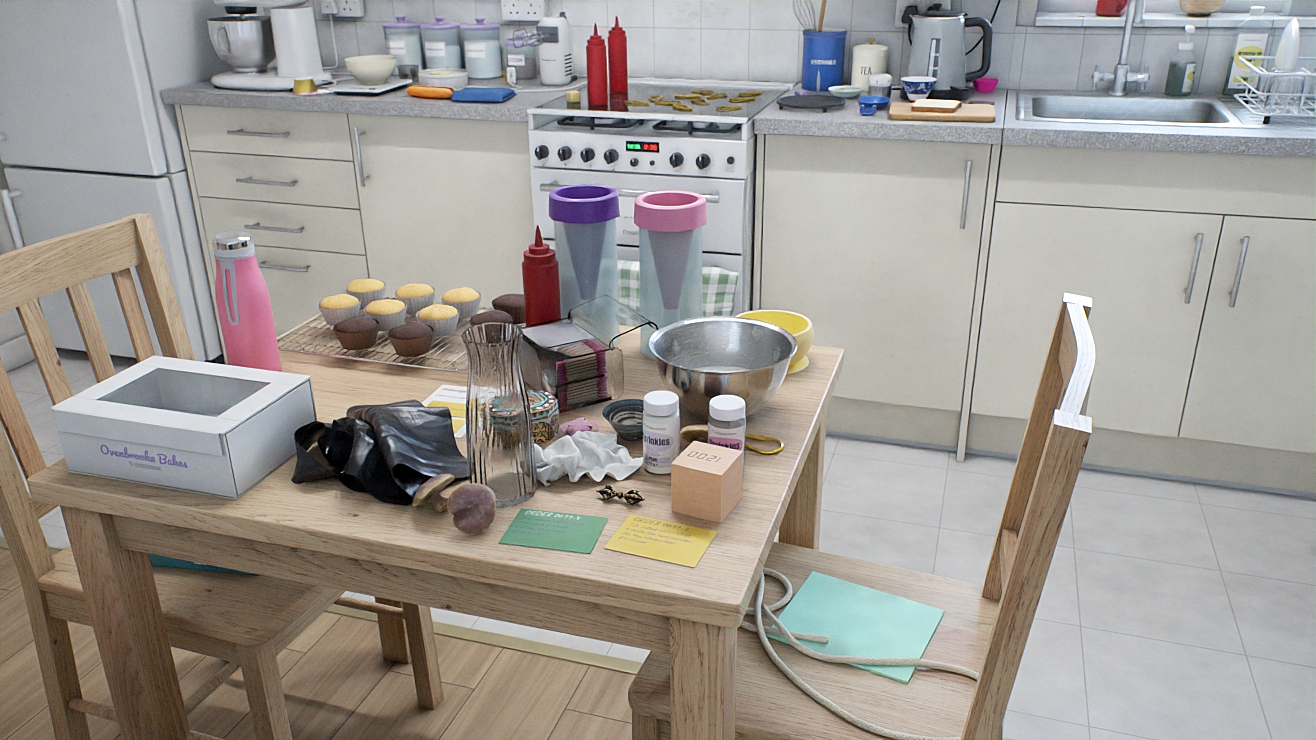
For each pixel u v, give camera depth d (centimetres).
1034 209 253.6
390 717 196.9
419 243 310.9
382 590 123.4
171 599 155.6
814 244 273.8
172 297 183.5
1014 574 109.4
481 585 118.3
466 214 302.3
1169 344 256.1
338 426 129.5
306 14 309.0
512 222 298.7
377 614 208.0
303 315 334.6
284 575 127.5
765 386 135.5
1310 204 235.5
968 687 135.7
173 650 216.1
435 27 326.5
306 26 309.5
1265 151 230.8
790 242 275.6
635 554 111.8
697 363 149.6
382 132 300.4
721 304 271.9
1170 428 263.8
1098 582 233.6
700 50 319.1
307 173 313.6
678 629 109.5
